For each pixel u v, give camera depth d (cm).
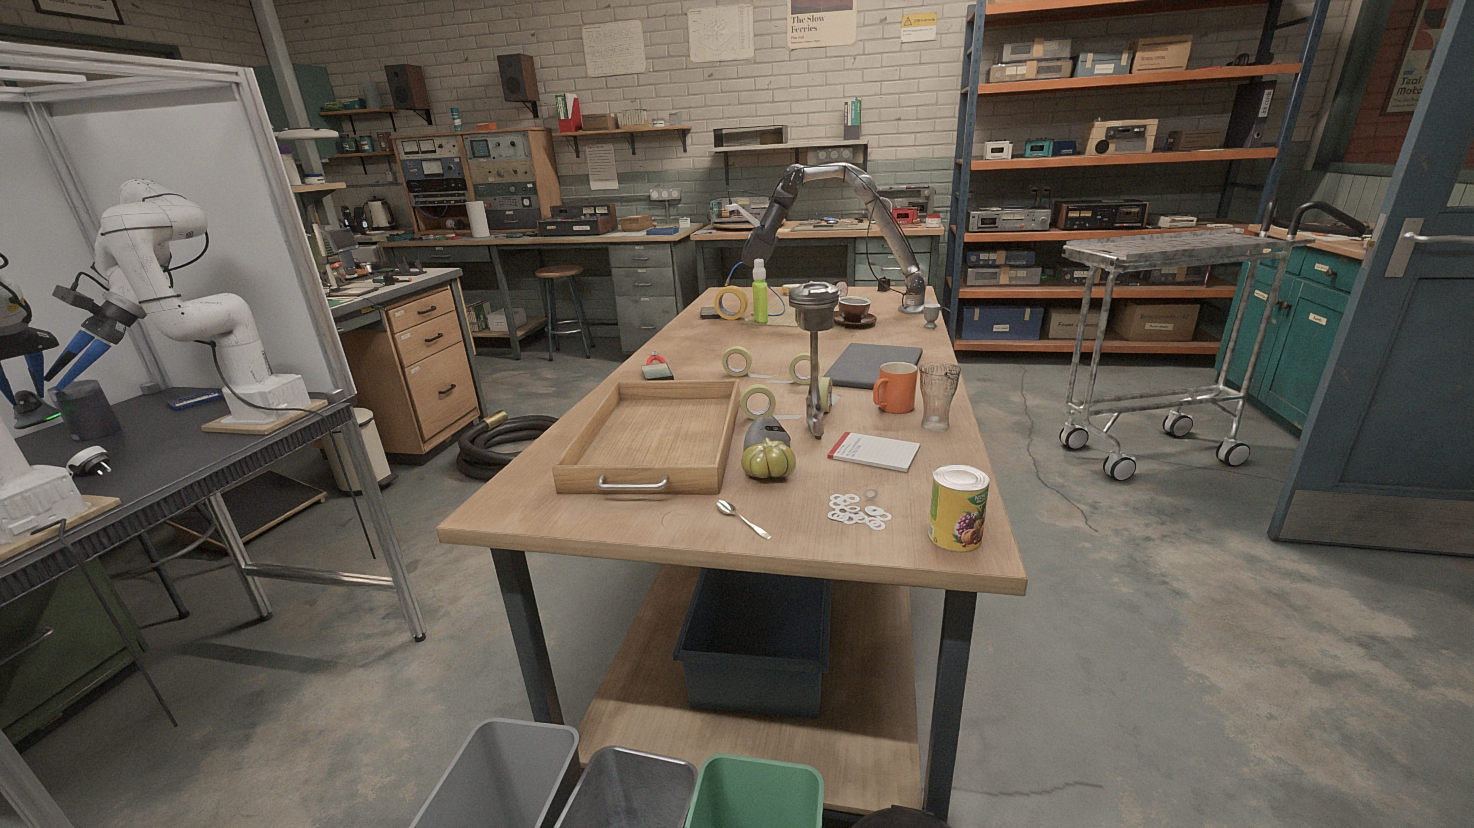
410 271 301.1
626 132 412.7
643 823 116.8
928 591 200.0
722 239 379.8
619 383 144.1
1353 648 170.2
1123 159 330.7
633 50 403.1
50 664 160.8
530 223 434.2
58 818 105.6
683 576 180.2
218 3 421.2
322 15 435.3
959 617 93.2
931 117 384.6
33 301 146.5
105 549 107.3
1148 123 327.8
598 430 129.6
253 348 140.3
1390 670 163.0
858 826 99.5
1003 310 381.1
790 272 441.5
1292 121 309.7
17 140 142.6
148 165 146.0
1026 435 297.9
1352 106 330.0
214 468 125.3
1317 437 197.6
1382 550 207.4
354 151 458.4
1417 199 167.8
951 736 103.2
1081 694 160.9
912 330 189.4
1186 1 328.2
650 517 100.7
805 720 133.5
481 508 106.0
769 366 165.6
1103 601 191.8
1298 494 205.8
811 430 125.1
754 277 200.0
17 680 154.6
